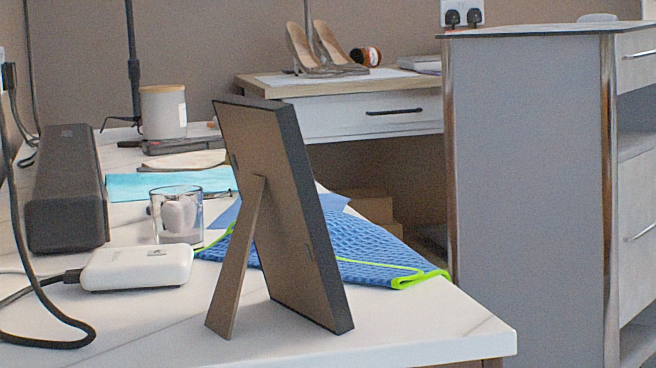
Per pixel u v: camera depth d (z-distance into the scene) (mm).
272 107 810
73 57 3387
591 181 2407
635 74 2468
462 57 2520
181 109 2146
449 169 2580
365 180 3635
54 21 3360
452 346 828
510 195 2515
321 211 826
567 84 2398
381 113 2937
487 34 2461
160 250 1055
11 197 955
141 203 1465
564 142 2425
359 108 2962
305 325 879
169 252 1054
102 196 1198
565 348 2508
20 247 930
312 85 2900
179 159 1830
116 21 3396
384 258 1071
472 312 889
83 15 3374
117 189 1576
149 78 3443
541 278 2510
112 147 2073
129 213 1398
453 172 2576
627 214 2469
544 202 2474
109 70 3415
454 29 3589
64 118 3410
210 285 1019
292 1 3495
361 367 816
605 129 2364
